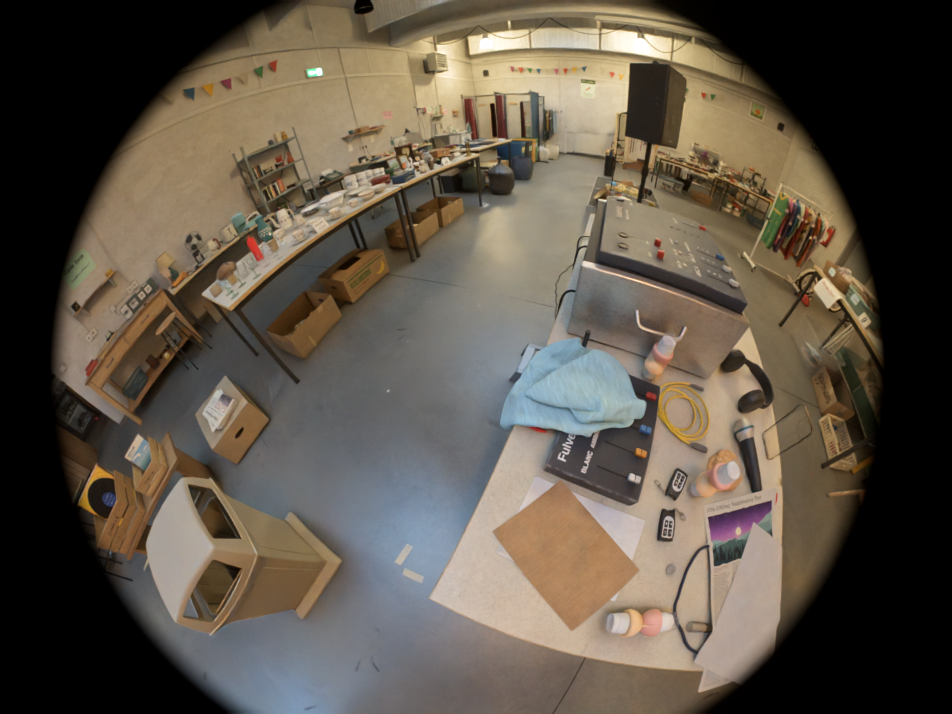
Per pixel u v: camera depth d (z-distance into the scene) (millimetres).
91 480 433
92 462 1155
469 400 1418
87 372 916
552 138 6167
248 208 2598
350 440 1336
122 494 550
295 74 1915
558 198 3298
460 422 1345
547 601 311
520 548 371
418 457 1250
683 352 494
